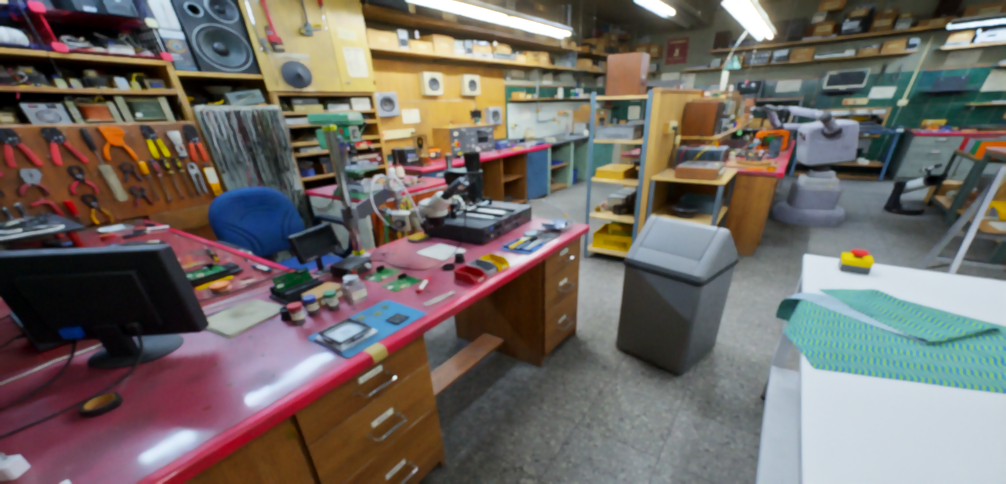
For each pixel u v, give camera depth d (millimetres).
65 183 1933
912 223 3858
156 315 909
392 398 1083
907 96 5740
